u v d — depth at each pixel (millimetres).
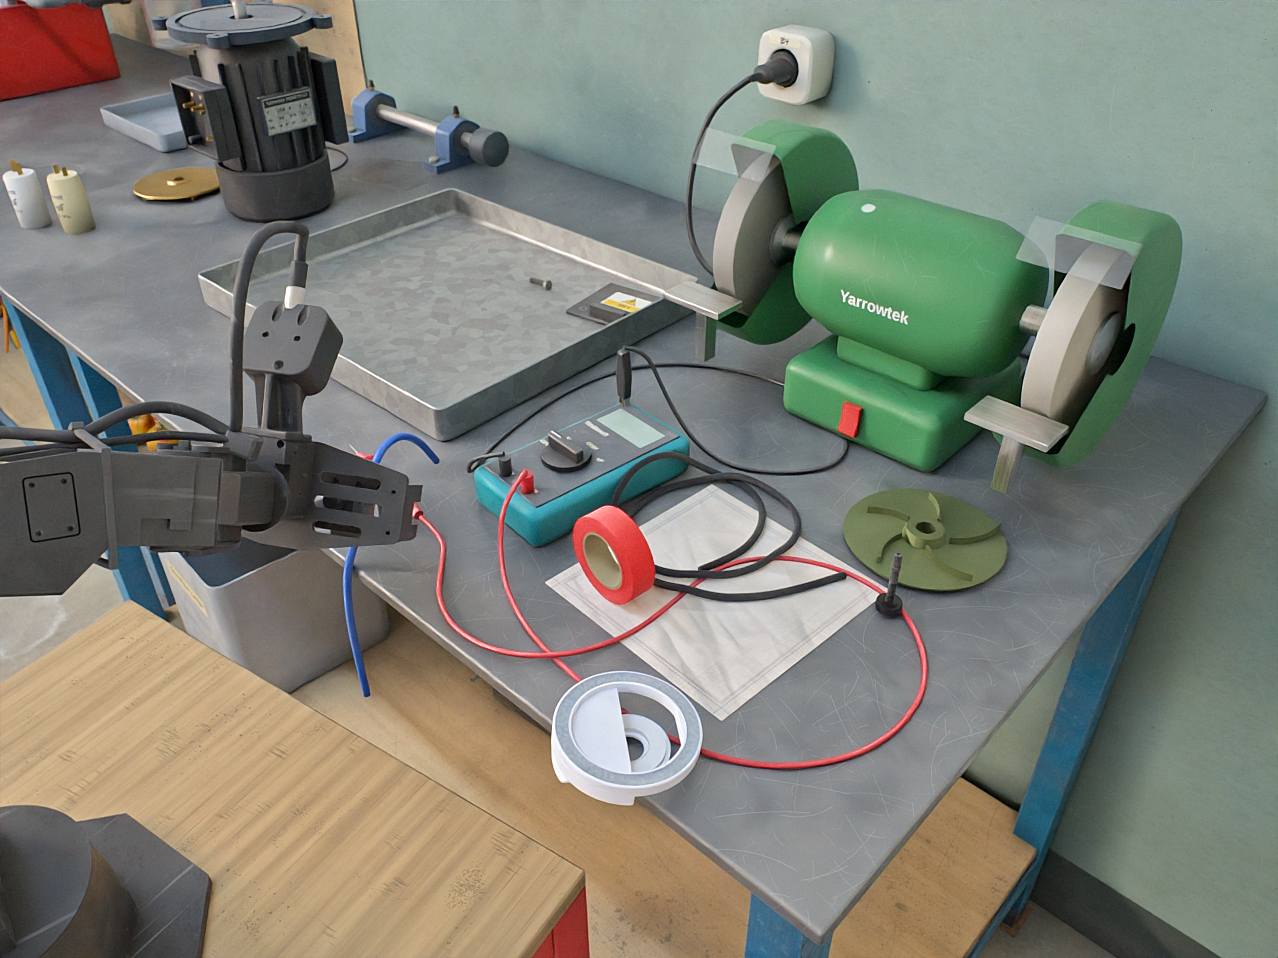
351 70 1687
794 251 870
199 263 1147
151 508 480
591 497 742
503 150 1371
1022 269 728
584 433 795
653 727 590
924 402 793
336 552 733
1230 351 917
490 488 747
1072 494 786
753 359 962
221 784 704
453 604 687
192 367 953
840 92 1078
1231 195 862
